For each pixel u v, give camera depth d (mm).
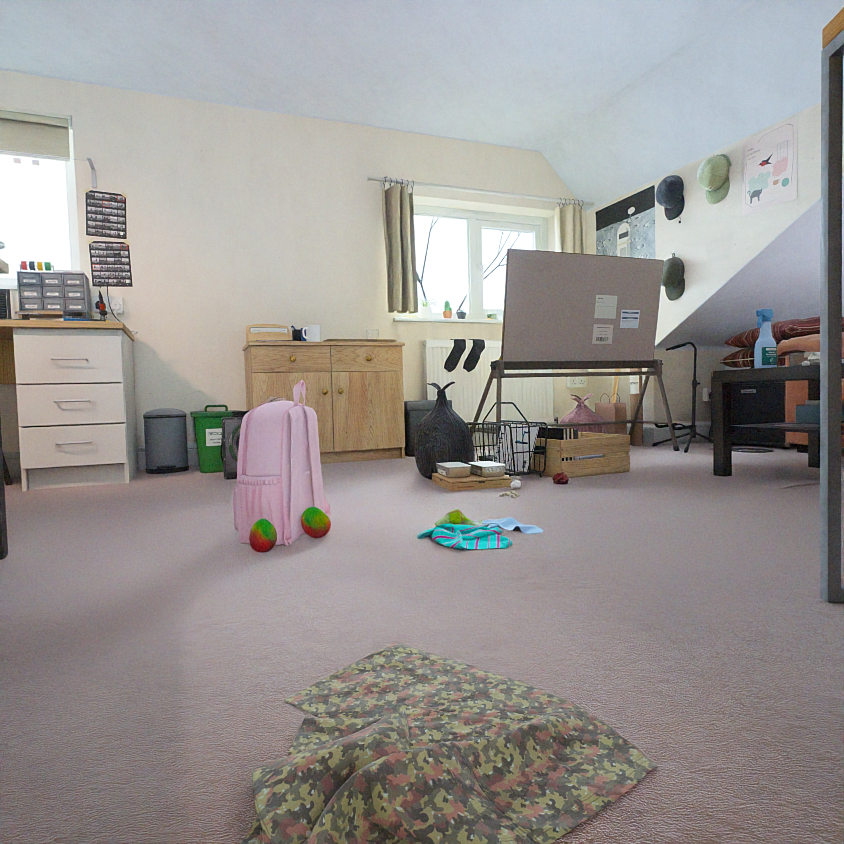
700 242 3487
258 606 1085
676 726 664
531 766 592
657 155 3653
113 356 2737
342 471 3016
